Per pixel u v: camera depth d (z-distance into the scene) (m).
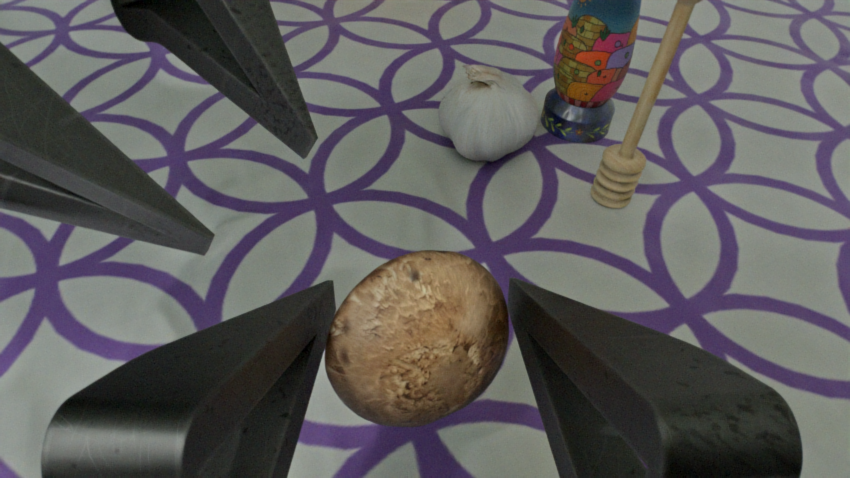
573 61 0.264
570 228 0.250
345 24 0.385
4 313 0.211
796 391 0.195
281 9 0.399
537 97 0.325
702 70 0.353
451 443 0.180
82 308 0.213
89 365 0.196
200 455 0.073
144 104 0.311
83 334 0.205
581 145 0.293
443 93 0.326
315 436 0.181
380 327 0.119
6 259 0.230
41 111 0.096
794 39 0.388
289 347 0.109
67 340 0.203
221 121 0.301
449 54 0.358
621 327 0.101
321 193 0.263
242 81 0.142
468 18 0.395
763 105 0.326
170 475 0.068
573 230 0.249
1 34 0.367
